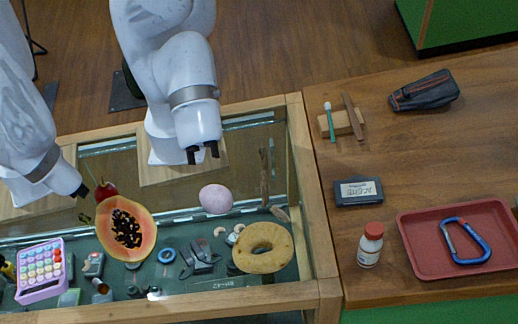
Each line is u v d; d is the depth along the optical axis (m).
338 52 2.489
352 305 0.765
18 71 0.616
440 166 0.846
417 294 0.734
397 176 0.856
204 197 0.871
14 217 1.014
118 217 0.888
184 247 0.868
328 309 0.803
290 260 0.804
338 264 0.792
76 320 0.853
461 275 0.709
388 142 0.902
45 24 3.387
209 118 0.655
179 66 0.641
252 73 2.561
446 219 0.772
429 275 0.739
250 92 2.483
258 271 0.798
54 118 2.762
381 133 0.918
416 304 0.812
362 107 0.966
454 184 0.819
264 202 0.876
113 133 1.108
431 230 0.779
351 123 0.914
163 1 0.597
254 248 0.825
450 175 0.831
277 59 2.575
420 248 0.767
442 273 0.736
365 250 0.732
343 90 1.005
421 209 0.783
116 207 0.892
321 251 0.811
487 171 0.818
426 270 0.745
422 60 2.313
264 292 0.795
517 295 0.784
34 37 3.324
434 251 0.758
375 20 2.557
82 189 0.769
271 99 1.043
